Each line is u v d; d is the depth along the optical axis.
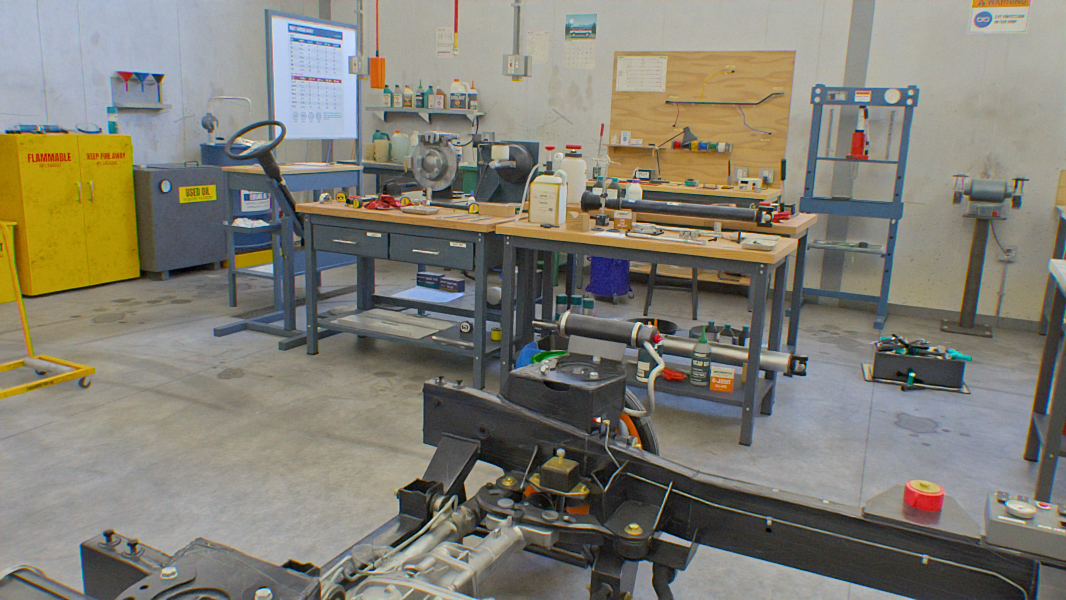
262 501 2.877
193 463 3.161
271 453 3.279
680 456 3.396
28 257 5.577
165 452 3.252
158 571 1.269
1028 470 3.383
